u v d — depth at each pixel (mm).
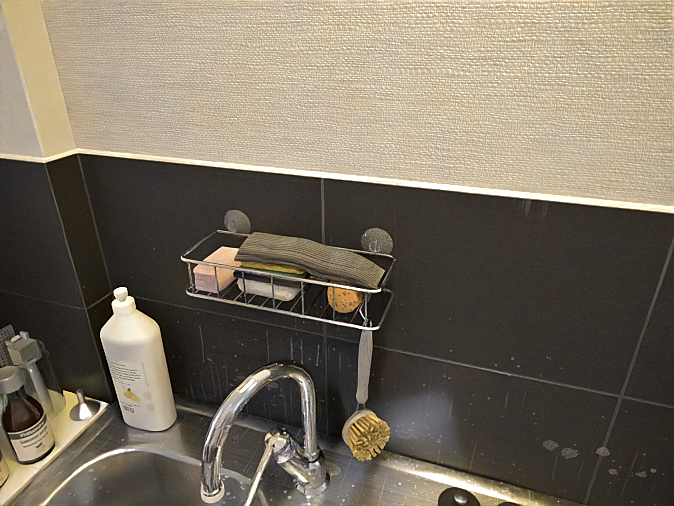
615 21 454
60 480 735
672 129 475
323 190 621
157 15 604
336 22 537
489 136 535
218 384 853
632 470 646
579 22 463
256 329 765
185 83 632
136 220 751
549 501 696
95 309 811
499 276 591
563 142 513
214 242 718
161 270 779
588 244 539
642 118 480
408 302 650
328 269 566
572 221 535
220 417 528
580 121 499
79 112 710
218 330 795
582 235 537
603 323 573
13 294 840
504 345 629
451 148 554
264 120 617
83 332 820
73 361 866
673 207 503
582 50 472
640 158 495
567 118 502
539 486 710
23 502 698
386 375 717
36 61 658
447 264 607
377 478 736
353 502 699
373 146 584
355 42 539
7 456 772
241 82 605
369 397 747
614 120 489
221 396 864
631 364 584
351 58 548
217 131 647
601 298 561
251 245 601
